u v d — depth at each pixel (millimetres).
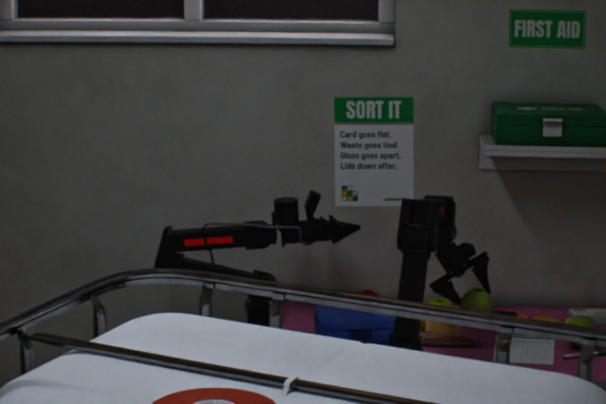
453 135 3879
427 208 3341
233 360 2321
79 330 4084
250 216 3971
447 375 2256
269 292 2626
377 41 3817
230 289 2662
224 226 3748
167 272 2696
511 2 3786
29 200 4008
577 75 3817
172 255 3696
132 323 2516
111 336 2442
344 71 3861
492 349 3617
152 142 3944
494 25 3804
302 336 2442
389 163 3908
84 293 2579
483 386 2209
